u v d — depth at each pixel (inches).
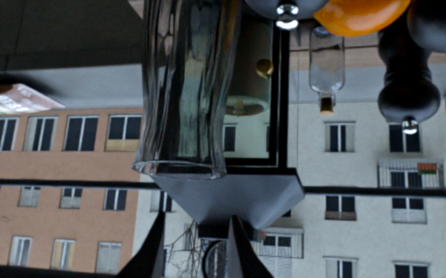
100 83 30.51
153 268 5.74
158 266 6.35
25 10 31.36
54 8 30.68
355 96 29.81
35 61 29.10
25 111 33.12
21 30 30.95
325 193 28.25
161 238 6.43
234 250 6.50
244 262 5.99
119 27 28.76
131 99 33.48
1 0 32.25
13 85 29.58
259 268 5.89
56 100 34.98
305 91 29.49
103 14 29.40
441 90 27.80
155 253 6.04
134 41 28.14
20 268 32.40
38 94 31.13
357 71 25.79
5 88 29.92
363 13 12.42
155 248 6.13
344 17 12.70
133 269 5.66
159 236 6.43
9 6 31.88
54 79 30.33
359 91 28.87
